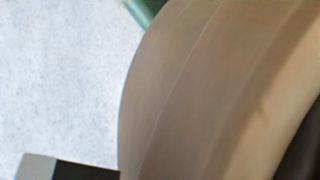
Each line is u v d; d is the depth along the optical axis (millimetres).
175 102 90
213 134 80
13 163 1329
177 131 87
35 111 1313
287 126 77
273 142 76
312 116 194
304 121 193
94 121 1303
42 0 1289
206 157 79
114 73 1290
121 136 148
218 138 78
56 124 1311
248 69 81
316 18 78
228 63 85
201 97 86
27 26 1297
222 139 78
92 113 1302
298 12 80
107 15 1280
